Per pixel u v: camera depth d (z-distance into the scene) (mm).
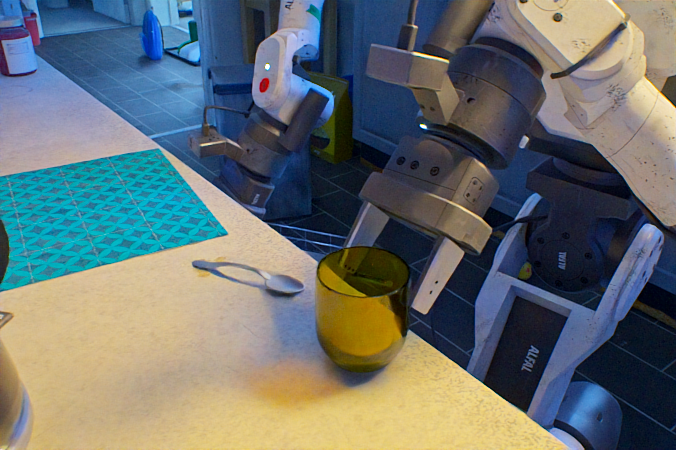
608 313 760
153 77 4540
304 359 536
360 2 2738
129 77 4537
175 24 6171
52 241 704
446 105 480
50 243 701
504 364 856
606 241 793
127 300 610
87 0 7202
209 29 3393
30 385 507
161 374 519
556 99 707
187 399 495
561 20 476
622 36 473
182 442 457
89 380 513
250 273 652
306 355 541
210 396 498
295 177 2571
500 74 487
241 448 452
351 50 3601
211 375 518
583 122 515
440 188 493
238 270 657
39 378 514
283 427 470
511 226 870
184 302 607
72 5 7051
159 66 4803
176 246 696
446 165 498
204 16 3357
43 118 1066
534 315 837
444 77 452
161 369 525
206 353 542
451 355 1911
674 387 1795
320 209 2747
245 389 504
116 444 455
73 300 609
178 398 495
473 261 2380
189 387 506
